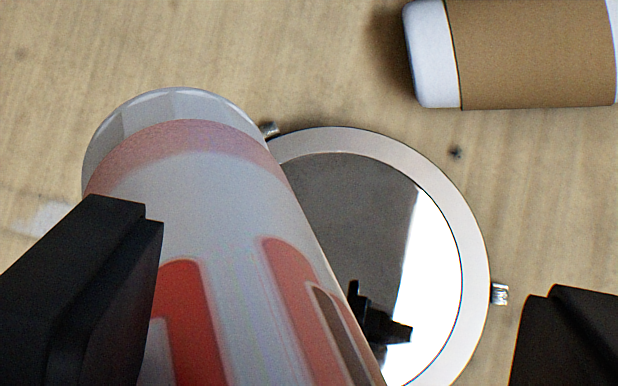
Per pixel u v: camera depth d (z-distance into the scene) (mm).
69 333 69
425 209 453
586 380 75
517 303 453
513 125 470
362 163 462
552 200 460
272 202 135
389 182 458
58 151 503
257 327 102
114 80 506
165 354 102
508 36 425
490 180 467
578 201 458
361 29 491
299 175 465
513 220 461
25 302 68
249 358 97
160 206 132
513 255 458
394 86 483
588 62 418
